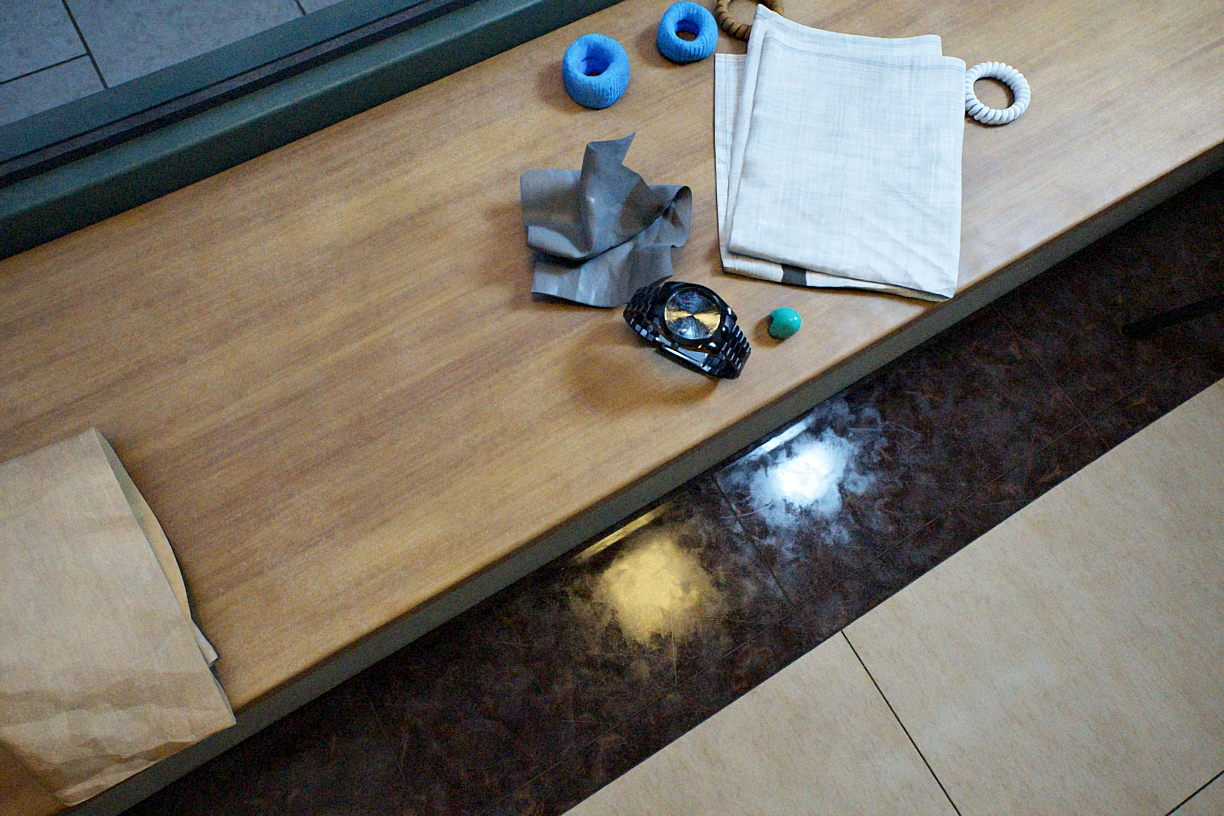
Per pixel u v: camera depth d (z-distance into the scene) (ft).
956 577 3.006
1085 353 3.356
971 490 3.128
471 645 2.865
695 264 1.315
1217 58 1.505
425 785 2.700
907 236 1.313
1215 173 3.383
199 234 1.306
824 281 1.290
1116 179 1.404
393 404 1.213
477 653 2.856
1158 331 3.404
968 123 1.438
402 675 2.822
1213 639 2.957
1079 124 1.444
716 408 1.227
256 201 1.332
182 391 1.210
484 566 1.142
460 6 1.385
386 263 1.298
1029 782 2.764
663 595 2.949
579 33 1.482
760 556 3.014
